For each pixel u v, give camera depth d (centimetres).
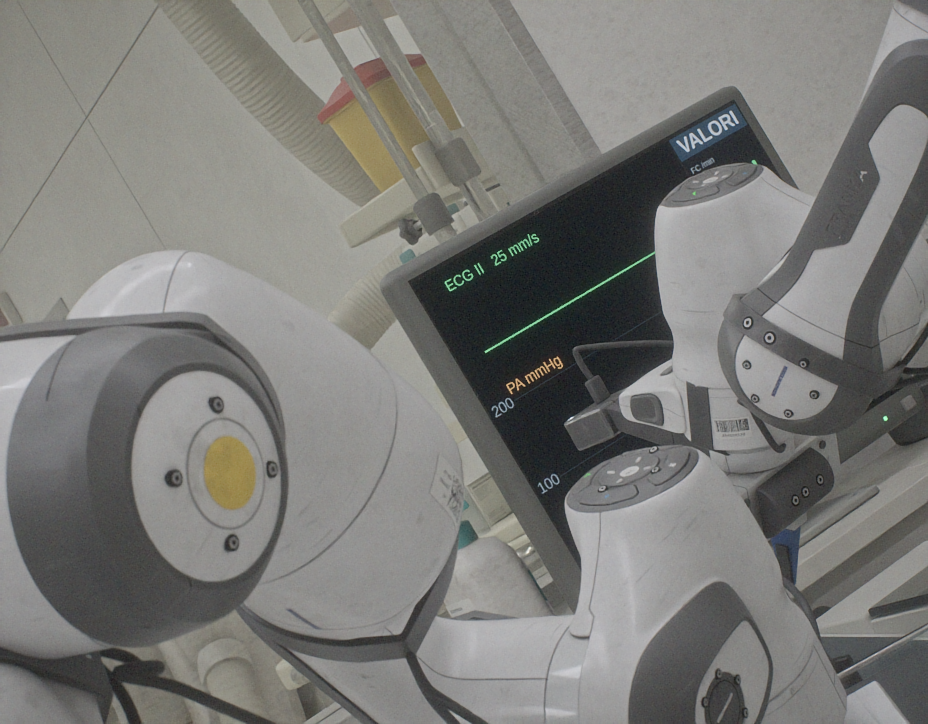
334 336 83.6
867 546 182.0
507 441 180.2
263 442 70.3
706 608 102.0
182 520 67.1
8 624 69.7
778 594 107.7
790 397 128.5
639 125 215.9
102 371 67.5
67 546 66.4
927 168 121.5
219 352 71.3
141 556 66.5
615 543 103.2
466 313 181.7
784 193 137.6
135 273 80.5
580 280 186.5
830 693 110.4
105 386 67.1
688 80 219.3
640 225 190.1
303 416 80.4
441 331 180.4
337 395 81.7
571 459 182.0
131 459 66.4
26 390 68.1
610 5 218.0
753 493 144.0
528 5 214.5
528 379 182.4
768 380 128.7
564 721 100.3
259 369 75.5
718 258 137.6
